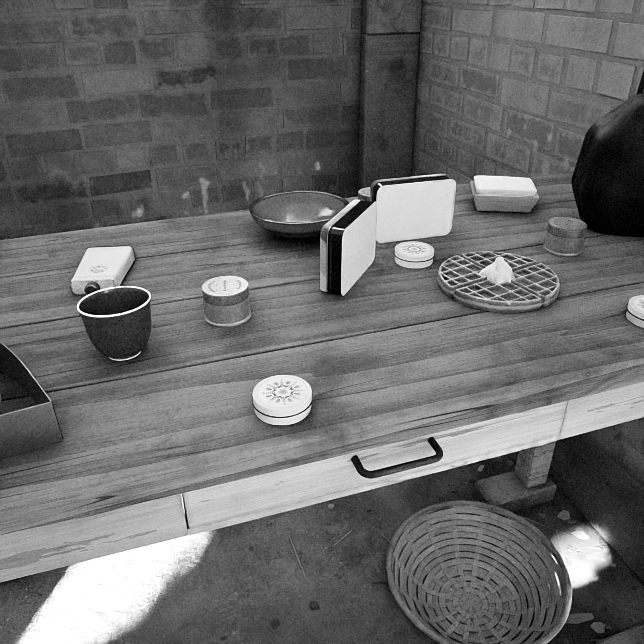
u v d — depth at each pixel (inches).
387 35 86.13
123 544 25.91
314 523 69.46
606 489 65.06
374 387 26.66
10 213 84.01
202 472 22.83
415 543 63.23
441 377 27.25
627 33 52.29
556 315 32.04
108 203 87.63
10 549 24.13
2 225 84.43
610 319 31.60
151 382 27.17
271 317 32.23
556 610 55.36
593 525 68.18
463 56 77.79
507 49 68.93
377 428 24.64
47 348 29.79
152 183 88.38
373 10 83.68
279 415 24.17
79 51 77.18
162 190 89.34
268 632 57.83
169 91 83.06
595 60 56.51
